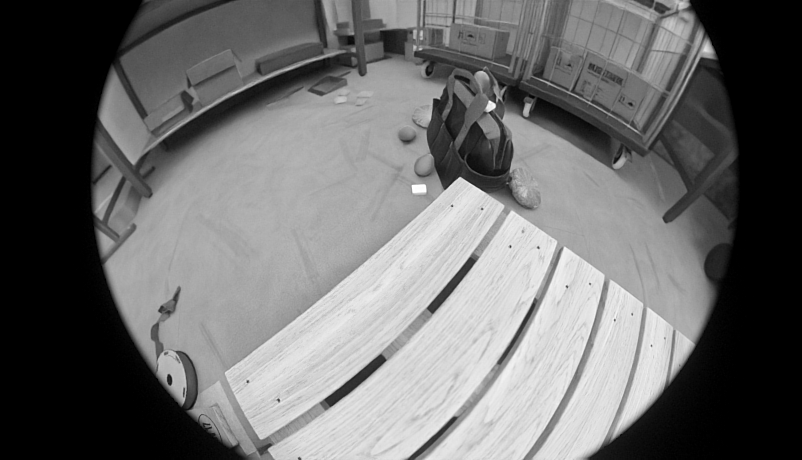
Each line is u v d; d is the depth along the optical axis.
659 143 0.787
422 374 0.183
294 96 1.144
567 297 0.240
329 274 0.406
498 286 0.268
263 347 0.179
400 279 0.279
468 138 0.488
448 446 0.108
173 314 0.227
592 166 0.695
